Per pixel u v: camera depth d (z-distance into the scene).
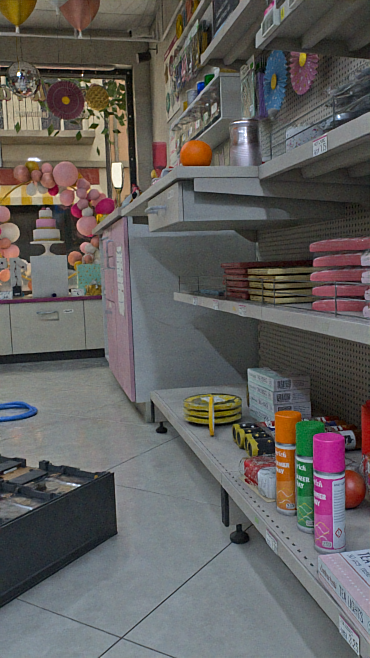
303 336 2.044
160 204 1.579
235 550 1.397
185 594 1.219
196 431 1.785
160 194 1.571
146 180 4.918
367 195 1.444
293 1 1.131
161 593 1.226
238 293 1.751
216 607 1.169
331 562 0.907
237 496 1.304
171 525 1.545
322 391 1.925
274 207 1.424
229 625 1.109
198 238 2.544
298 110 1.977
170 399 2.224
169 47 4.058
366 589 0.829
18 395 3.237
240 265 1.687
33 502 1.374
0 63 4.623
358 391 1.698
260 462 1.363
